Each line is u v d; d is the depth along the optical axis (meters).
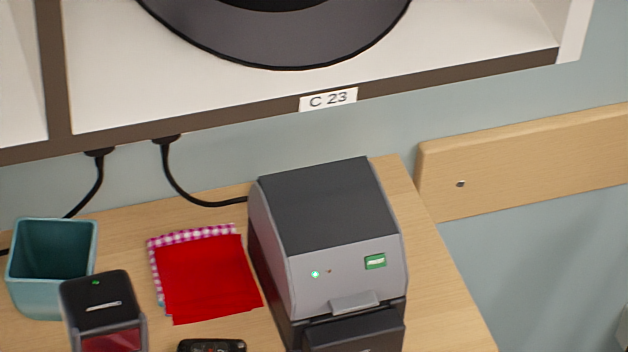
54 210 1.610
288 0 1.090
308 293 1.441
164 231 1.616
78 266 1.540
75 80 1.047
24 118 1.015
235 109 1.041
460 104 1.709
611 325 2.181
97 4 1.108
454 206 1.811
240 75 1.062
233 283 1.553
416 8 1.130
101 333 1.282
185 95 1.043
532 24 1.125
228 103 1.040
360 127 1.680
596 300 2.117
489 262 1.959
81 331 1.276
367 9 1.113
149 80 1.052
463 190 1.794
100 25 1.091
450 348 1.526
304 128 1.650
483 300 2.019
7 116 1.016
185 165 1.628
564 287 2.064
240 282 1.556
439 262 1.610
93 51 1.070
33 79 1.020
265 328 1.529
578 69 1.735
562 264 2.021
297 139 1.659
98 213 1.629
